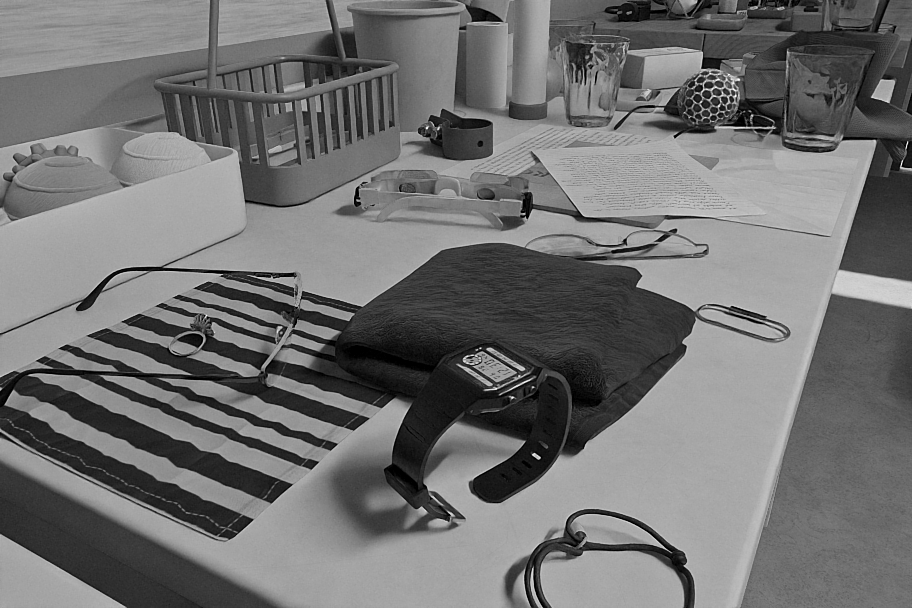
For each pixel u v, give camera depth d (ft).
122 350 1.290
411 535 0.897
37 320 1.411
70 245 1.425
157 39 2.259
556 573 0.843
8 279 1.337
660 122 2.889
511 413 1.065
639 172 2.211
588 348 1.064
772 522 4.849
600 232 1.817
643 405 1.143
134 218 1.534
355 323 1.191
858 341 6.996
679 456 1.031
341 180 2.144
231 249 1.730
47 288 1.404
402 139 2.675
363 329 1.168
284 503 0.949
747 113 2.753
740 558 0.864
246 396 1.159
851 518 4.886
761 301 1.467
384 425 1.099
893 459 5.432
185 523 0.915
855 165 2.311
